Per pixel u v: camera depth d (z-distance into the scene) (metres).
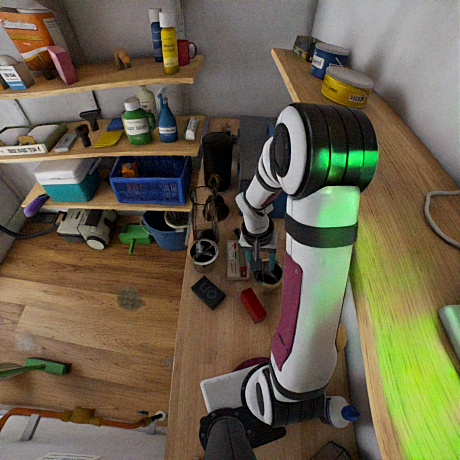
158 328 1.407
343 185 0.153
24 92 0.760
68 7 0.791
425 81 0.319
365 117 0.147
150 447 0.719
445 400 0.125
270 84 1.089
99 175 1.424
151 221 1.694
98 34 0.872
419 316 0.161
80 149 1.045
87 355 1.260
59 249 1.704
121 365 1.249
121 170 1.321
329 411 0.414
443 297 0.170
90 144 1.059
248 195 0.382
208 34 0.898
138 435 0.865
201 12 0.821
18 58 0.934
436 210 0.235
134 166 1.239
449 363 0.138
